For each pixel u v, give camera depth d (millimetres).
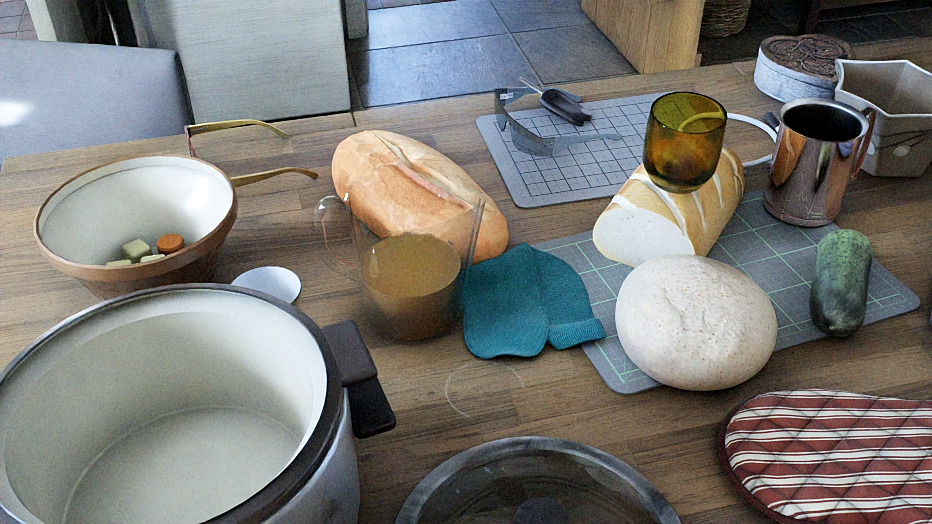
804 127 1075
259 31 2738
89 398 740
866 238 969
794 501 749
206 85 2803
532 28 3561
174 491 734
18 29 3610
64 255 943
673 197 973
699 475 800
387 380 891
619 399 868
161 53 1845
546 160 1181
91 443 753
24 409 678
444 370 900
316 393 676
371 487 794
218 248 948
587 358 910
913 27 3530
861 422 808
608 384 879
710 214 984
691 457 815
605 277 1001
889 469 767
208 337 762
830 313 898
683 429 840
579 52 3401
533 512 703
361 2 3436
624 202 988
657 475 800
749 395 870
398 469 808
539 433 838
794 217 1057
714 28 3466
